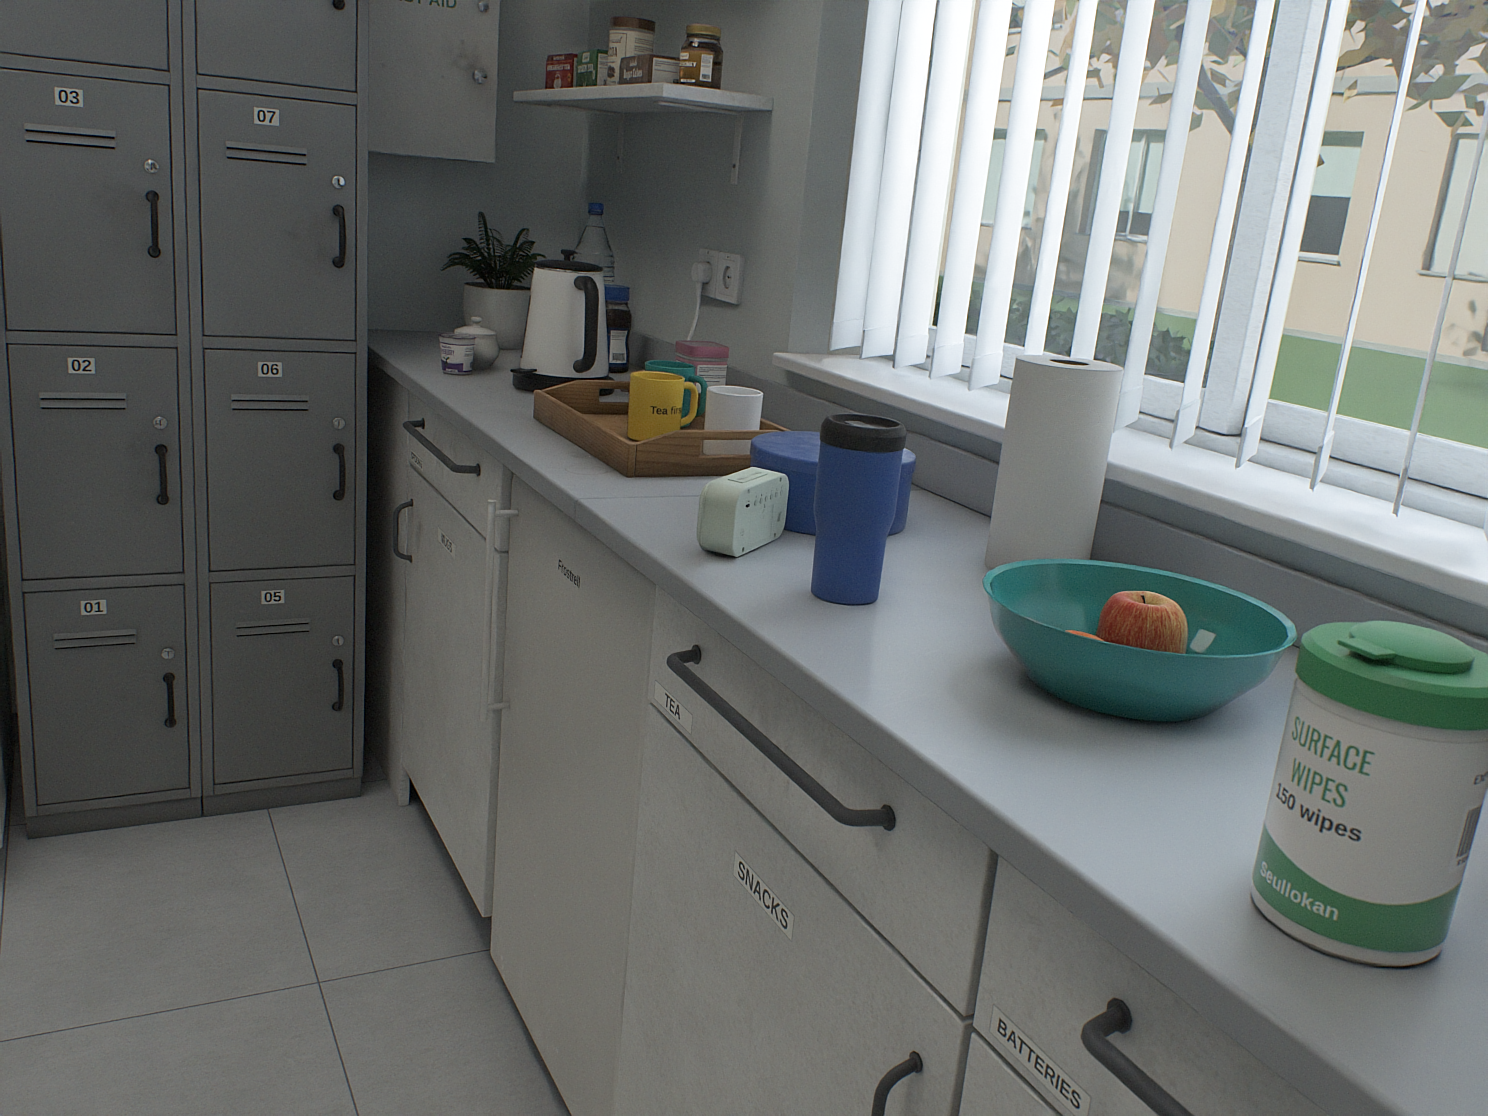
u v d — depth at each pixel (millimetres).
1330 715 695
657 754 1411
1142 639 1083
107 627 2340
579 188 2961
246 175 2230
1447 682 668
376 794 2680
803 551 1414
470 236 2882
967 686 1061
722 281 2310
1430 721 665
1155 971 726
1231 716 1053
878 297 1981
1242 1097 702
